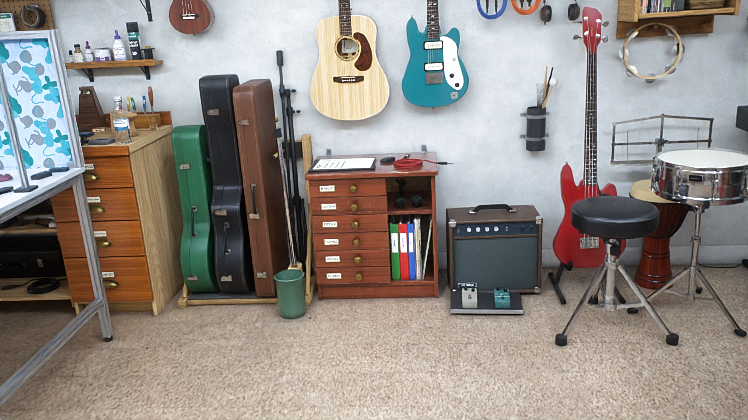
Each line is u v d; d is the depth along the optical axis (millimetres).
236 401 2495
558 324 2930
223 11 3281
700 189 2639
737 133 3270
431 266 3402
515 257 3183
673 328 2844
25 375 2387
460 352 2744
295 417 2376
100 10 3328
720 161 2704
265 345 2895
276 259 3287
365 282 3234
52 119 2759
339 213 3135
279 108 3408
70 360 2876
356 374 2626
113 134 3202
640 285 3254
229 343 2933
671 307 3029
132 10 3315
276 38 3301
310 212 3433
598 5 3138
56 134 2778
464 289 3142
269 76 3361
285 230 3512
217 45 3334
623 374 2526
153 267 3210
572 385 2473
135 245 3116
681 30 3127
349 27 3129
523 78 3266
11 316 3345
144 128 3384
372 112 3260
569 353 2691
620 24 3139
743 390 2394
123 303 3295
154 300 3220
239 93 2958
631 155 3341
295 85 3365
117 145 2972
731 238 3433
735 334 2771
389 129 3396
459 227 3147
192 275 3248
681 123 3275
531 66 3246
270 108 3258
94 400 2564
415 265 3233
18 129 2781
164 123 3460
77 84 3453
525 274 3208
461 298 3154
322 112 3283
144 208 3129
